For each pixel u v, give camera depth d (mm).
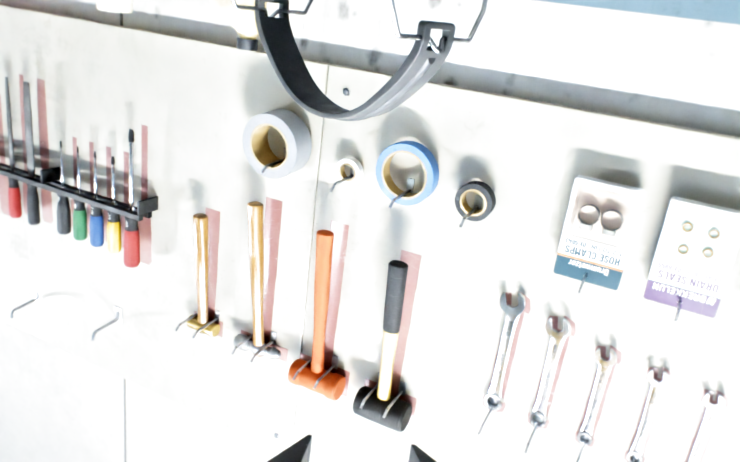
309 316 1262
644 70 911
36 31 1410
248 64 1180
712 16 855
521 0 962
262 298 1270
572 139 954
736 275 899
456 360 1136
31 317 1682
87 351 1610
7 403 1888
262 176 1229
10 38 1453
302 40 1147
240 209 1274
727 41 857
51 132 1469
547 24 954
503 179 1016
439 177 1065
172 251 1388
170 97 1284
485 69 1012
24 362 1795
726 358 932
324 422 1312
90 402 1702
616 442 1040
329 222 1186
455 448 1183
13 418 1893
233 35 1210
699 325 938
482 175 1030
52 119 1457
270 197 1233
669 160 901
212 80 1226
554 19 948
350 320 1219
